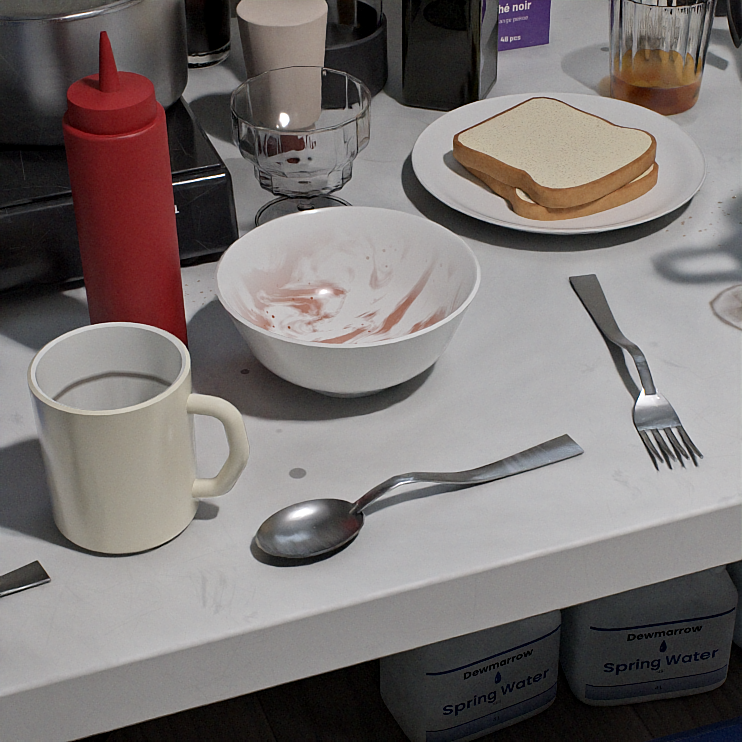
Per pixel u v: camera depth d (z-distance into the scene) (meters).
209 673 0.833
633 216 1.119
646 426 0.950
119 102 0.896
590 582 0.893
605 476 0.917
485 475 0.912
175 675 0.826
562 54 1.350
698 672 1.772
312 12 1.152
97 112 0.891
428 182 1.146
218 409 0.844
